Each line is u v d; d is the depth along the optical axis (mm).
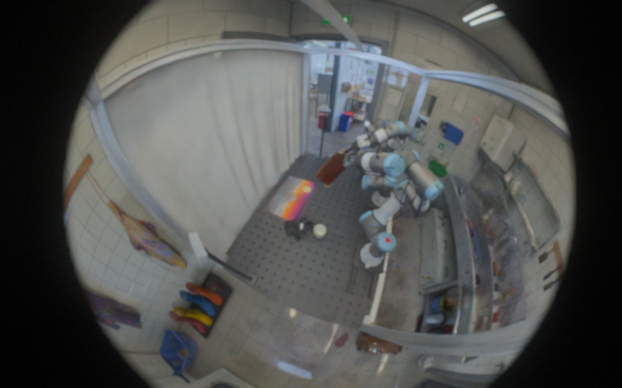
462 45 445
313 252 777
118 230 282
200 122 379
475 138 1074
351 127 4138
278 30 915
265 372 635
